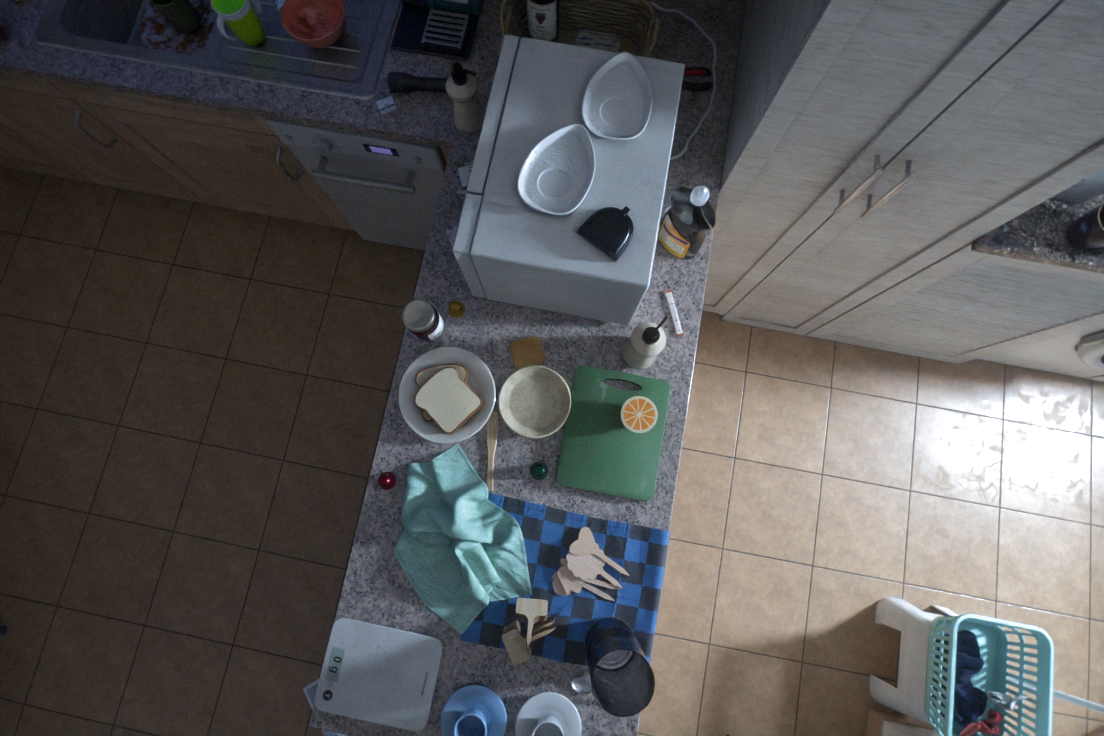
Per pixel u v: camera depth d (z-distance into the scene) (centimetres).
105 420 204.6
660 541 107.6
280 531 196.5
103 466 201.3
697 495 198.2
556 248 92.3
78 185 223.3
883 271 146.9
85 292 214.4
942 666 164.5
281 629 190.1
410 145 134.5
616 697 90.7
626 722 101.7
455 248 92.6
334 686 101.5
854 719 183.4
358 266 215.8
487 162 95.6
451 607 105.5
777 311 191.1
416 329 106.4
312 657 188.3
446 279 118.7
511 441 112.0
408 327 106.5
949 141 95.4
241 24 123.3
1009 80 80.1
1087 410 203.1
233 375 207.7
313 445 202.4
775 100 93.0
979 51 76.4
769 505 197.3
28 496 199.3
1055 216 121.8
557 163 94.7
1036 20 70.5
